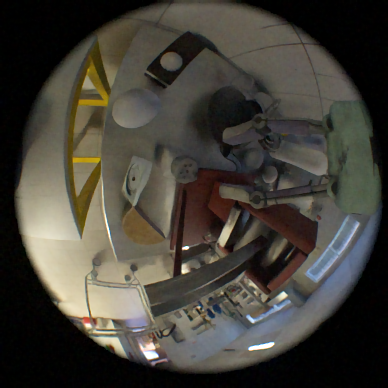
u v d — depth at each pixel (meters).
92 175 0.372
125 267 1.293
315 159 0.298
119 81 0.137
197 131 0.266
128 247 0.287
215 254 1.869
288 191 0.060
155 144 0.230
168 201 0.302
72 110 0.105
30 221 0.075
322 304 0.915
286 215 0.222
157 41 0.124
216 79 0.227
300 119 0.051
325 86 0.125
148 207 0.278
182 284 0.105
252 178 0.446
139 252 0.316
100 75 0.159
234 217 0.270
